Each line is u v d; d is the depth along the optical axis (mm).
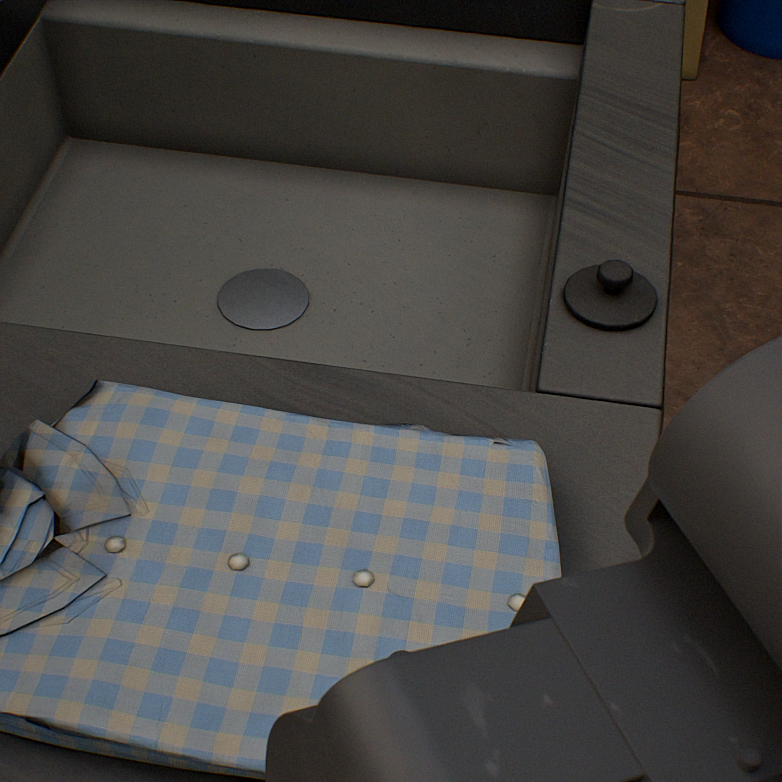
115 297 1016
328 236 1068
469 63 1017
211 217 1080
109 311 1006
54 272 1033
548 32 1028
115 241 1058
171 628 593
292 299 1017
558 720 229
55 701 567
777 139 2050
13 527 634
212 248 1055
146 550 621
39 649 586
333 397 722
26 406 712
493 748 222
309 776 244
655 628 247
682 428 234
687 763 227
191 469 651
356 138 1092
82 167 1117
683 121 2074
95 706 566
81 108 1114
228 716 565
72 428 672
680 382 1710
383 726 223
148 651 584
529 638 240
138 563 617
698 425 231
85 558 619
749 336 1767
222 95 1079
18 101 1026
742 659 246
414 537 627
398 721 222
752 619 228
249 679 578
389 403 720
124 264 1040
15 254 1045
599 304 762
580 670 237
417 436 667
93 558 619
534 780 219
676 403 1686
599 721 230
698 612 252
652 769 225
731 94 2124
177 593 606
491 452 661
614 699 233
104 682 572
